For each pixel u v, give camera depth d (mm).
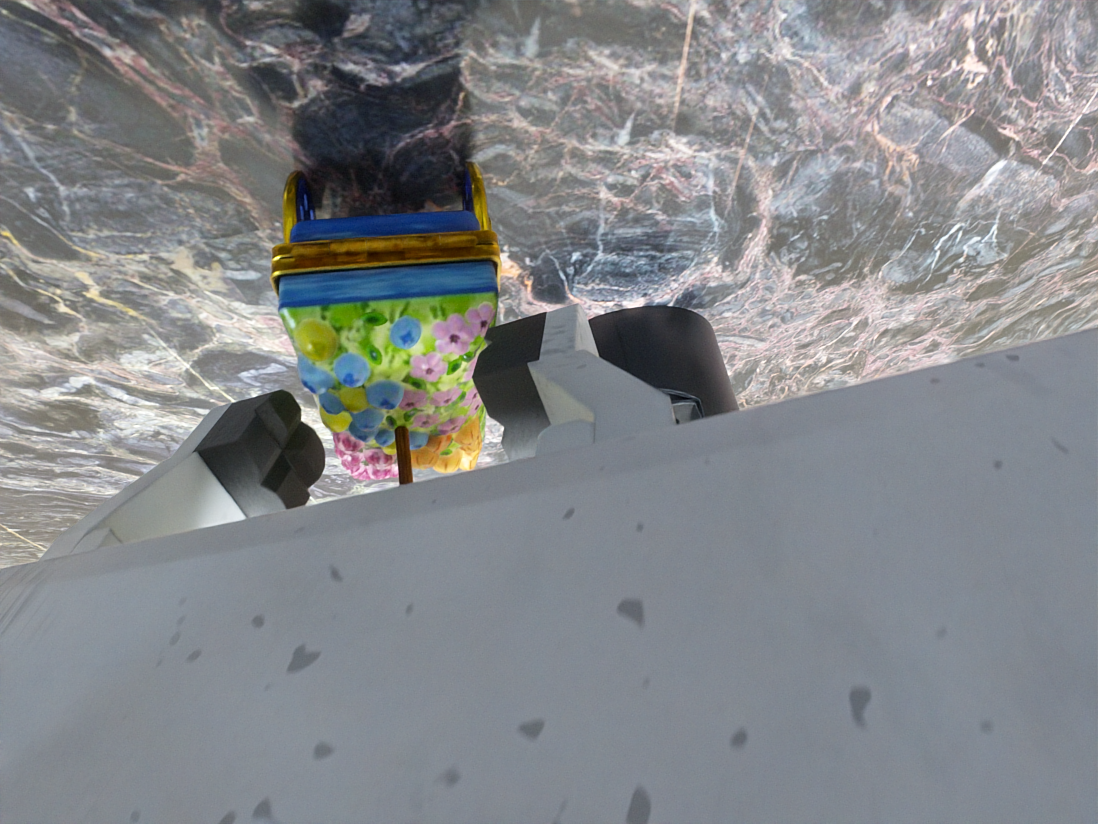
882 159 143
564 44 103
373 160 118
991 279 210
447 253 96
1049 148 147
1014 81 124
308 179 119
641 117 121
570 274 166
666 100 118
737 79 116
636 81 113
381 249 92
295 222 102
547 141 123
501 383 82
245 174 114
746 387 258
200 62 91
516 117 116
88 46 83
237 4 84
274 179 117
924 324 235
